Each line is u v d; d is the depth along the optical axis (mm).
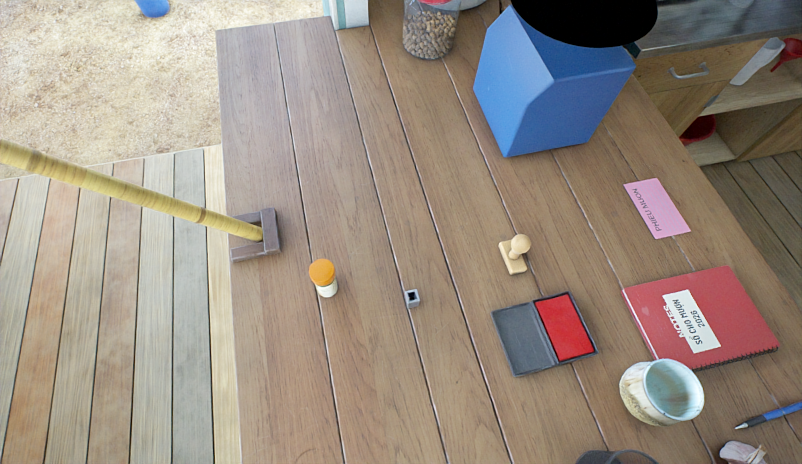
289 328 701
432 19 1009
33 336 1613
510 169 871
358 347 689
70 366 1564
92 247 1797
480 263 767
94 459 1423
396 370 673
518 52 769
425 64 1014
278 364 673
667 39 1163
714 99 1485
